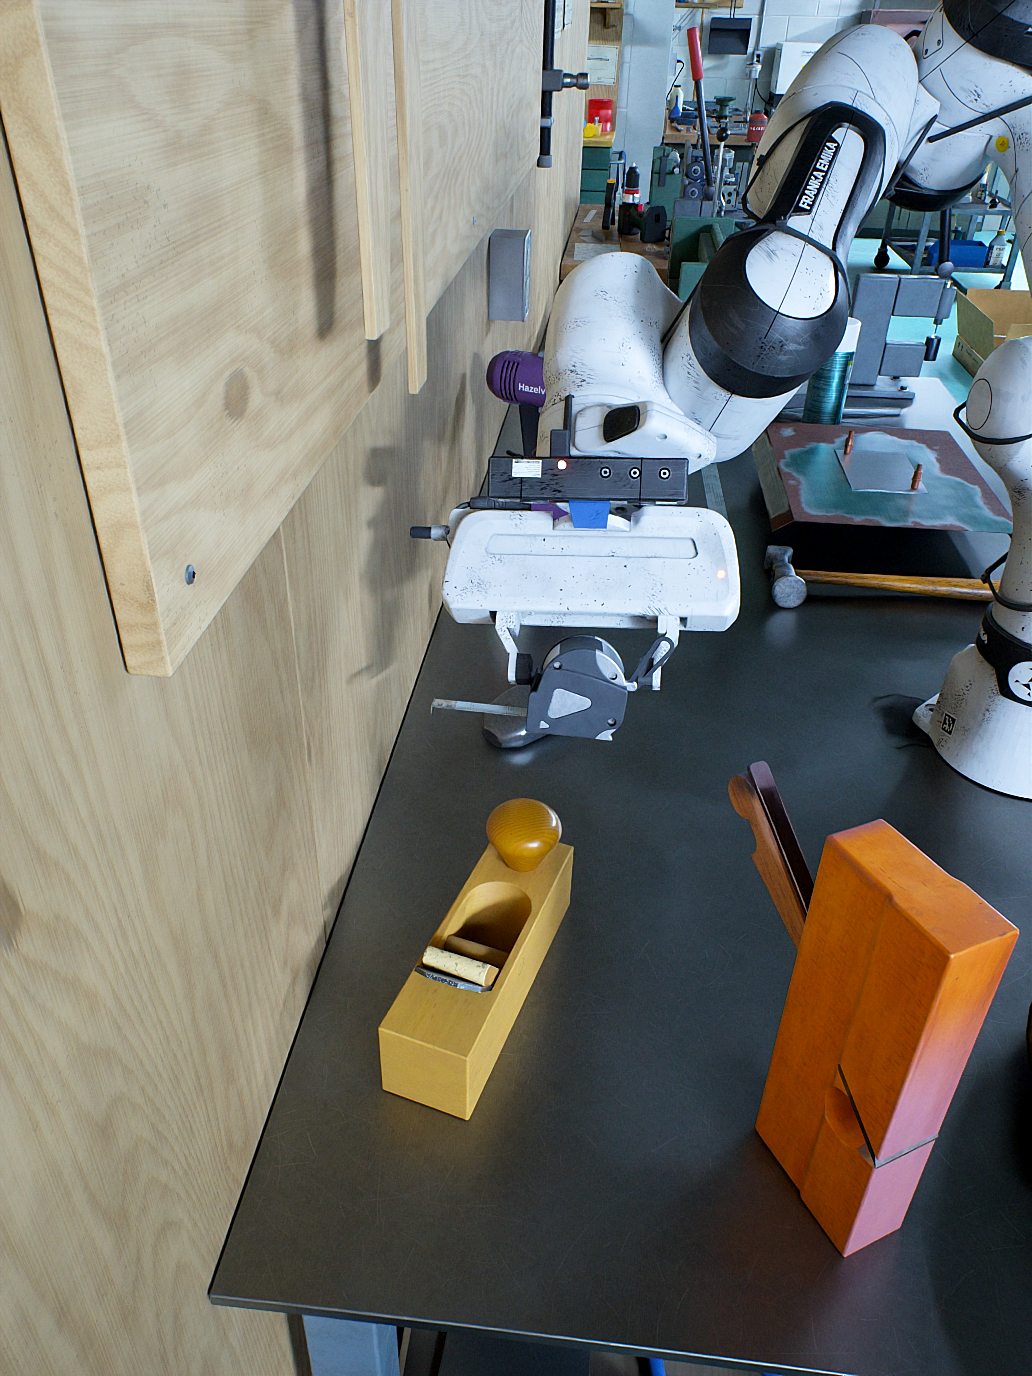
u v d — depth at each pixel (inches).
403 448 35.65
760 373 26.02
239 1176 23.44
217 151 15.82
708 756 37.78
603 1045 27.10
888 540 53.87
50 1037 14.34
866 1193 21.35
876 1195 21.59
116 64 12.61
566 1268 22.33
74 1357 15.95
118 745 15.67
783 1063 23.24
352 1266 22.27
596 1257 22.54
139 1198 17.89
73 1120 15.23
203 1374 22.11
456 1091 24.69
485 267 53.52
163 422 14.58
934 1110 20.60
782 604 47.30
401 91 21.74
